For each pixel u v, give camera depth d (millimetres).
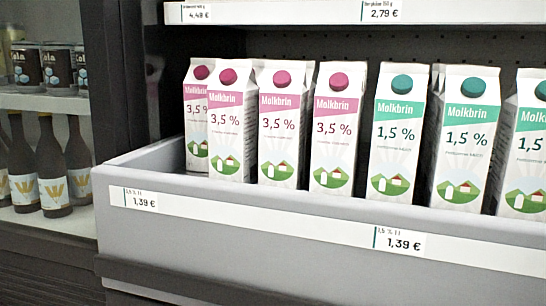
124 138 684
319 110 587
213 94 639
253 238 524
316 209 483
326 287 507
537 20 522
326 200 480
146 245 587
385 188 586
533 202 527
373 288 486
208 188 526
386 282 479
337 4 596
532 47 900
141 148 706
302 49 1068
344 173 599
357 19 592
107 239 610
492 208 569
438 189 564
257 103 683
